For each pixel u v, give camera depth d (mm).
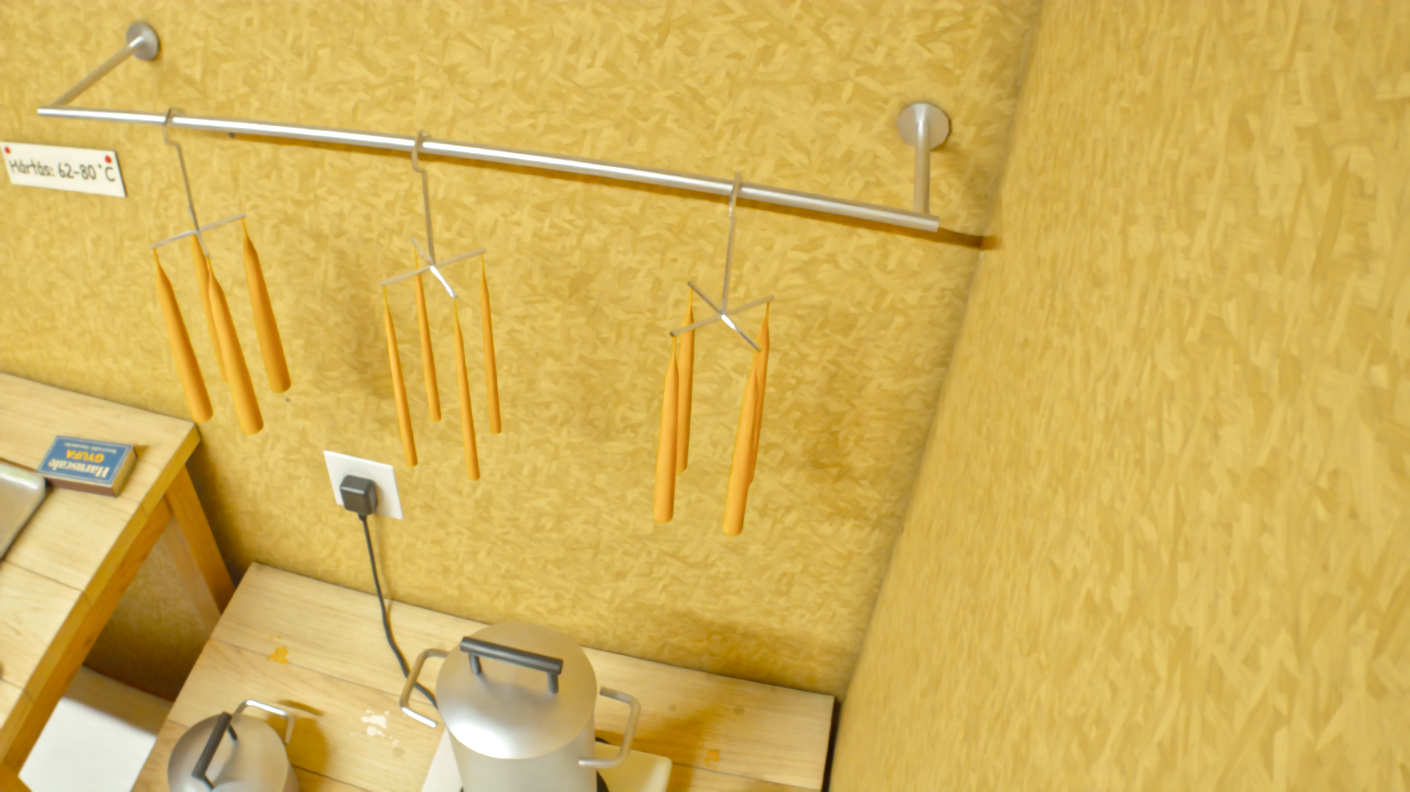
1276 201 227
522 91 734
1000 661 445
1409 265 159
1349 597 164
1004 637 447
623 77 712
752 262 794
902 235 752
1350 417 177
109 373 1051
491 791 801
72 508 956
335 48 735
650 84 712
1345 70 191
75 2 739
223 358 745
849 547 983
